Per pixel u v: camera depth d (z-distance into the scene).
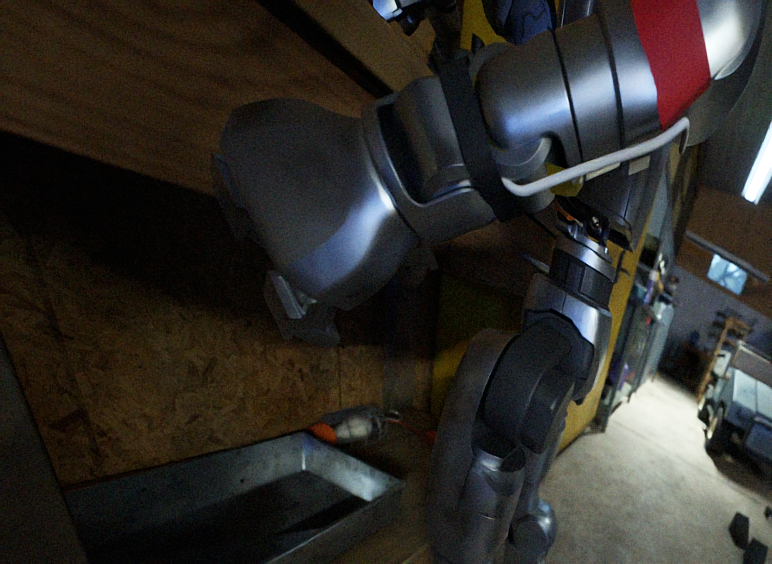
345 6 0.234
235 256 0.618
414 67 0.293
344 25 0.237
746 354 4.277
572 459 1.856
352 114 0.276
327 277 0.186
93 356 0.504
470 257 0.445
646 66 0.170
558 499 1.457
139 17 0.172
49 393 0.479
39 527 0.195
